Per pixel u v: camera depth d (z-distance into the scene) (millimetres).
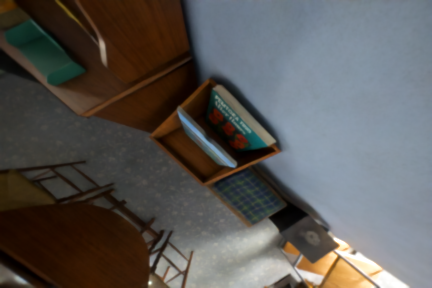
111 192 1129
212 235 1298
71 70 325
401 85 135
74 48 339
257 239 1341
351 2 119
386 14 110
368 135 201
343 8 125
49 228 619
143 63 324
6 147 1097
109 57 269
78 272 579
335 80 177
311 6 139
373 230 436
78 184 1163
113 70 299
